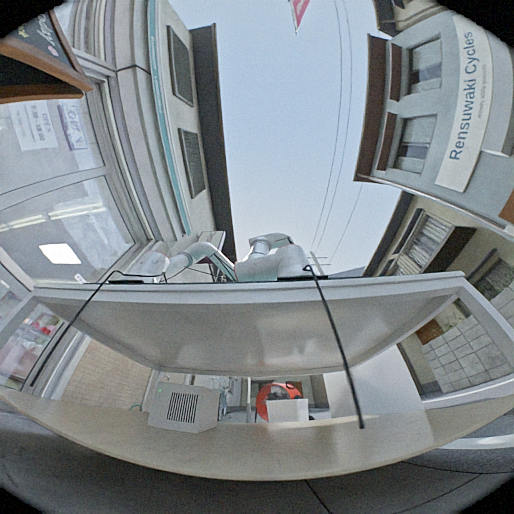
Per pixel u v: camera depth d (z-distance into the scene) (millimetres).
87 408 503
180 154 2692
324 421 769
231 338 713
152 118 1263
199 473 150
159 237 2140
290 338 712
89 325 727
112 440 219
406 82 1930
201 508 149
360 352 945
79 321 675
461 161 1716
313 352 878
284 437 437
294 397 1847
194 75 2519
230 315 565
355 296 422
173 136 2323
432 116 1913
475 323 1748
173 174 1831
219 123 3410
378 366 1163
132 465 339
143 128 1215
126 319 630
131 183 1606
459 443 253
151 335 737
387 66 2022
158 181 1616
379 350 822
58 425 192
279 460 215
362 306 532
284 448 301
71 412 343
